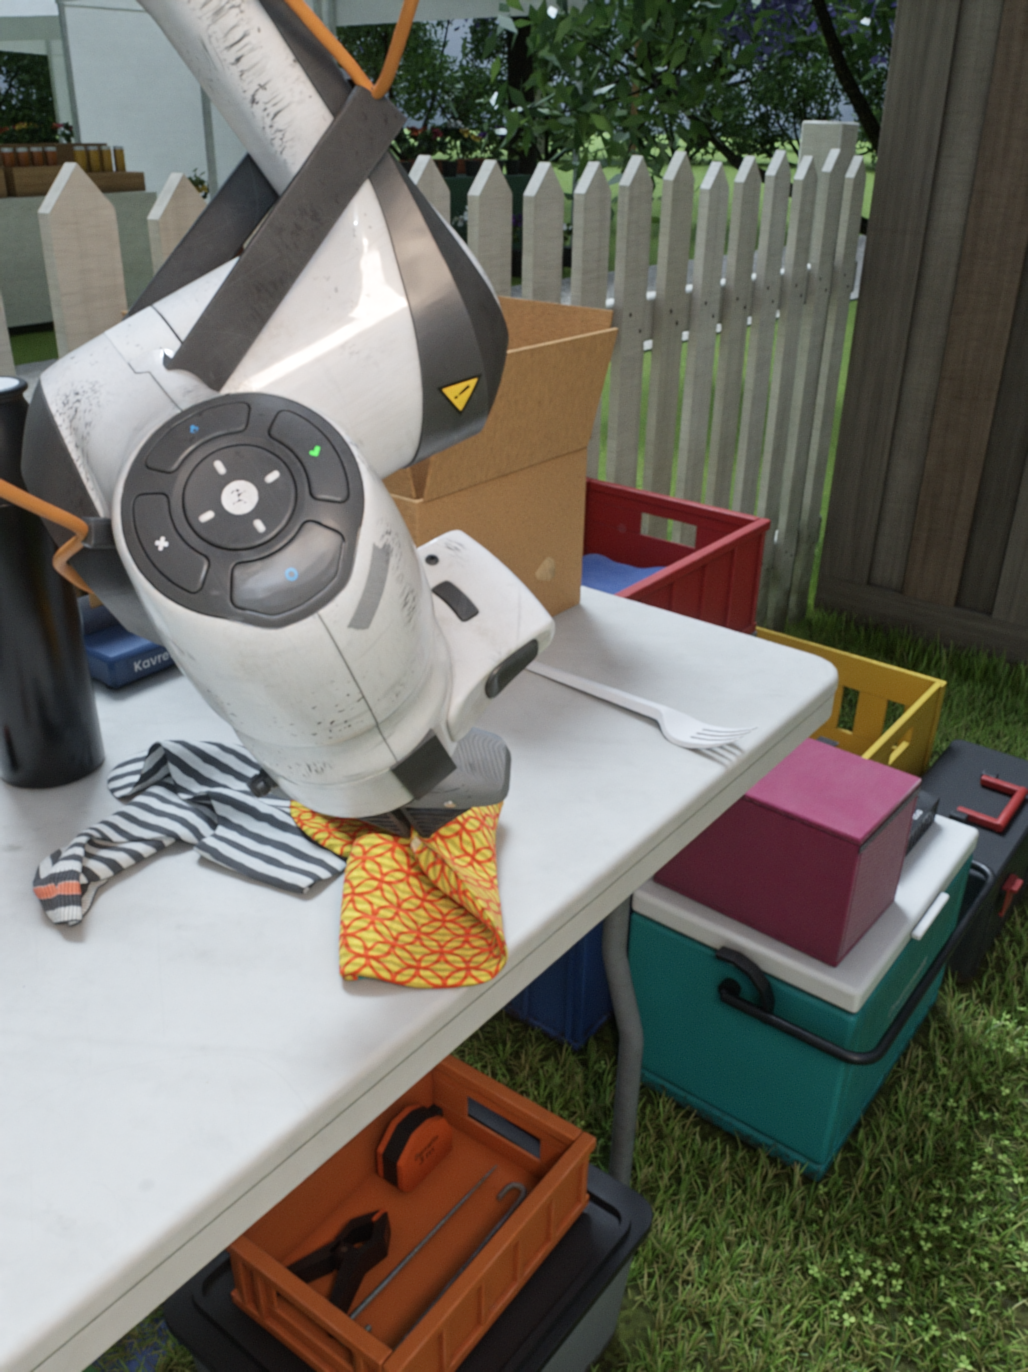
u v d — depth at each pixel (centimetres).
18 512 65.9
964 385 235.5
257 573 30.6
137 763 76.5
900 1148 135.4
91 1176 46.9
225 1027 54.9
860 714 197.3
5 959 58.9
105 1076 51.9
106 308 103.7
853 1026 119.7
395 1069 55.2
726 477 215.7
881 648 263.6
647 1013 138.8
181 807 70.4
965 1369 111.4
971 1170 133.5
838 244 228.4
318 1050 53.6
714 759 78.8
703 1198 128.7
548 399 87.7
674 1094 141.0
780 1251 121.9
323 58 34.9
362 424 39.1
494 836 66.9
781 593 254.9
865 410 250.9
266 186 41.9
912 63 219.3
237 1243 91.5
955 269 229.5
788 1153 132.2
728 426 210.1
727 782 78.4
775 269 206.7
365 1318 94.8
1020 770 180.3
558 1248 102.7
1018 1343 113.8
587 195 155.8
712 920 127.9
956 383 236.4
